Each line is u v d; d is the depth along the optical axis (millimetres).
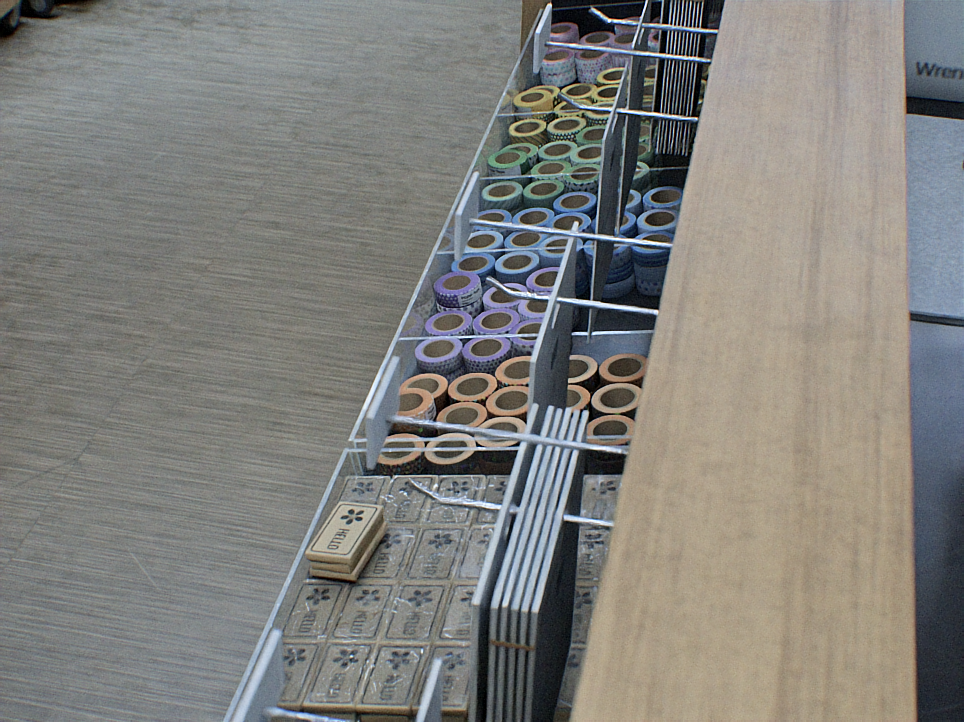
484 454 1312
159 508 2776
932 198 1285
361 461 2894
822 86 1021
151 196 3640
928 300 1164
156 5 4500
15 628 2535
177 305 3285
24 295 3300
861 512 686
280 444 2927
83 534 2717
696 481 700
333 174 3745
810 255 855
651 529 674
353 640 1130
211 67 4188
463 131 3936
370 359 3150
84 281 3348
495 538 830
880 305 817
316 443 2932
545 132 1820
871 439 727
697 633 625
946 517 973
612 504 1208
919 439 1034
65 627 2539
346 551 1170
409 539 1212
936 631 894
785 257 852
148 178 3706
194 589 2616
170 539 2712
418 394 1385
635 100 1413
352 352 3167
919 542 954
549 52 1996
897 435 730
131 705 2412
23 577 2628
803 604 640
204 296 3315
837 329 799
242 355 3149
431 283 3377
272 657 681
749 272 839
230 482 2837
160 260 3422
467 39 4371
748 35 1082
